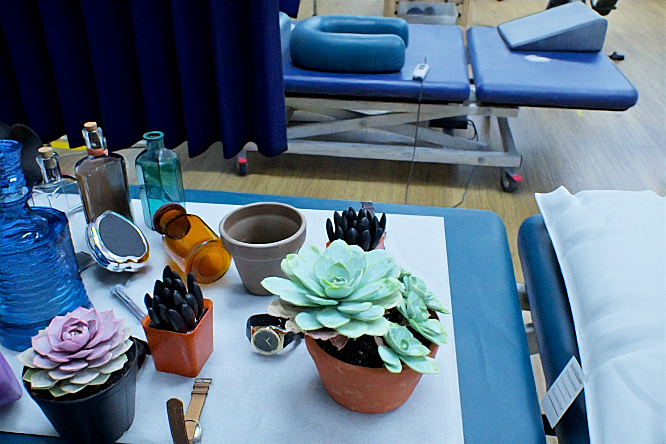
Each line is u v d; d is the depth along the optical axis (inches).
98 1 67.87
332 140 122.38
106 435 24.02
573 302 29.87
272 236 34.09
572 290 30.42
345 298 24.93
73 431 23.32
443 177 108.26
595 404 24.03
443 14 212.40
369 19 106.86
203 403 26.17
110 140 75.12
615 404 23.12
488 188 104.67
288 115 115.44
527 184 105.95
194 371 27.43
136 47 68.87
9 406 26.24
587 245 31.20
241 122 75.02
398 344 23.11
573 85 93.14
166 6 70.27
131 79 75.04
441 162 103.27
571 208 34.88
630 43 186.01
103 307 31.99
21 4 70.41
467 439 24.95
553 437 59.78
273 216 33.81
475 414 26.07
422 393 26.96
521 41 108.78
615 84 93.51
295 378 27.64
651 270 27.92
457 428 25.33
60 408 22.19
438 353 29.14
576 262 30.99
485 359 28.93
